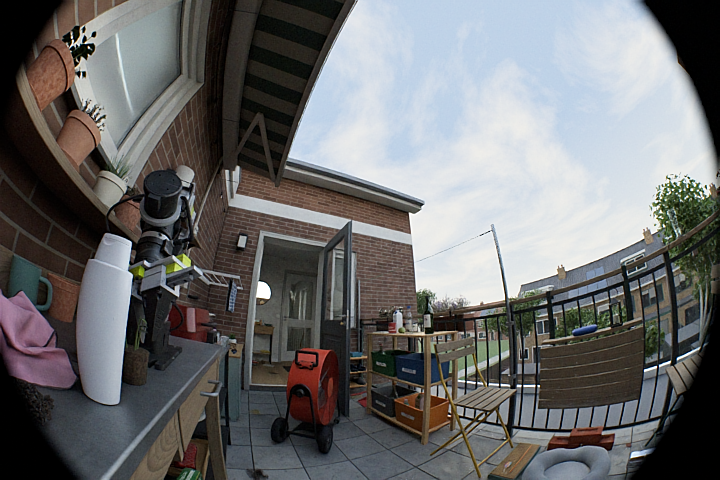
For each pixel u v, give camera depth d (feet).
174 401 0.465
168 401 0.432
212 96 3.424
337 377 5.501
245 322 7.645
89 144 0.595
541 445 1.717
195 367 0.937
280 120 4.756
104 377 0.237
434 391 7.541
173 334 1.896
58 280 0.467
